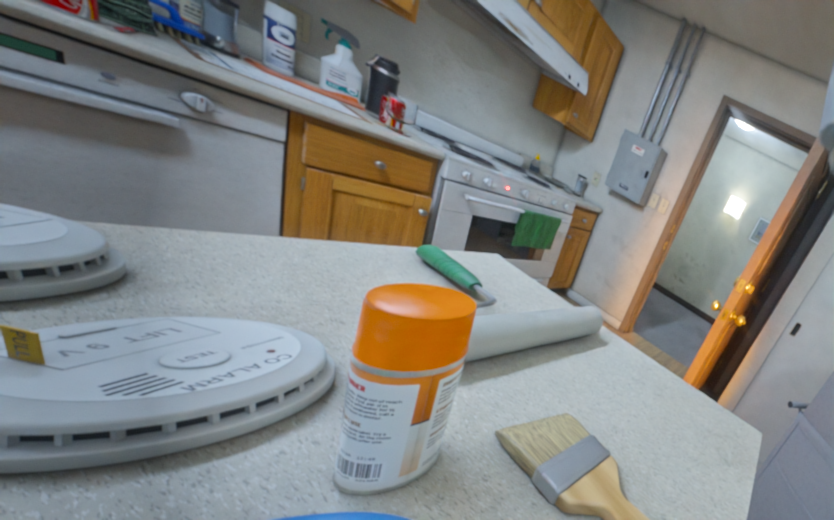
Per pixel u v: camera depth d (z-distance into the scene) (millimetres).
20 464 134
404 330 154
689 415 438
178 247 273
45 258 191
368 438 172
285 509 166
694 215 3696
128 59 656
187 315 227
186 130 753
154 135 723
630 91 2032
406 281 389
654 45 1938
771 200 3409
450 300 179
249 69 877
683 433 395
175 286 241
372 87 1113
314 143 927
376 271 377
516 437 257
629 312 2300
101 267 215
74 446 142
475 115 1696
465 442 246
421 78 1431
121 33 649
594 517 244
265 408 190
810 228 1844
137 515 141
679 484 317
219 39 882
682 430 399
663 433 375
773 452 1072
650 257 2188
